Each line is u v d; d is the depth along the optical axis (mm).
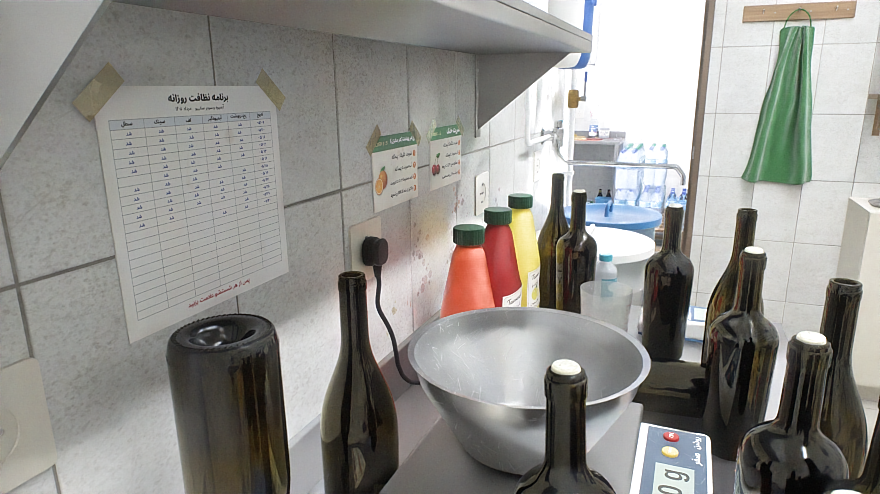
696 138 2944
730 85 2831
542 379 747
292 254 677
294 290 687
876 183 2709
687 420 885
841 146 2723
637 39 5775
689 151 5842
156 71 484
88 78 430
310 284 715
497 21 603
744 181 2908
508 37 785
